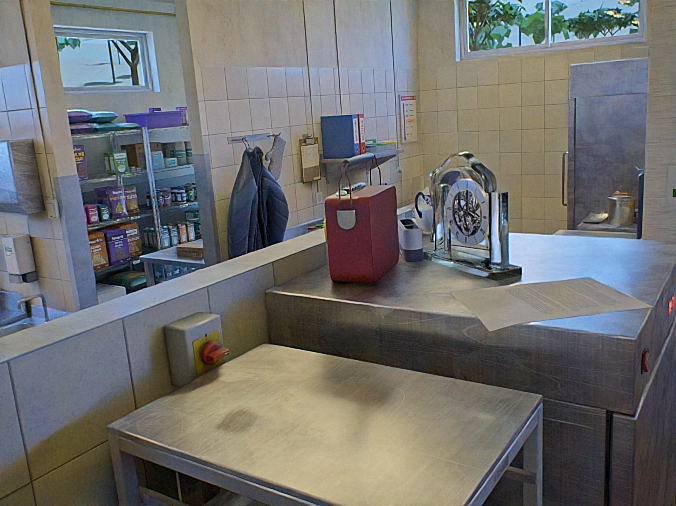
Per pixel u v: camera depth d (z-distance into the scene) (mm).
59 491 1015
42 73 2829
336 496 766
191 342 1148
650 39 2783
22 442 957
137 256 6621
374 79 5462
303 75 4638
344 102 5105
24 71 2886
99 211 5658
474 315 1129
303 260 1514
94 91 6184
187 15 3699
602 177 4767
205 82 3845
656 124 2844
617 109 4606
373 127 5502
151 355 1151
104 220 5686
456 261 1436
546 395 1079
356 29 5182
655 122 2845
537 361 1074
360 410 977
